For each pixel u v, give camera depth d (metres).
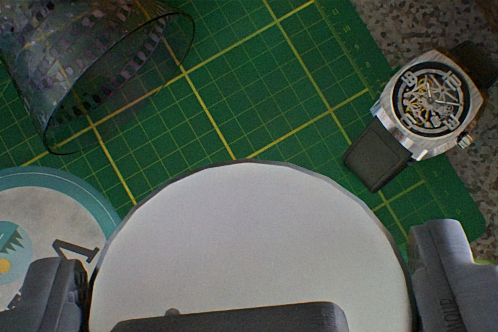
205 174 0.237
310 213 0.236
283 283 0.232
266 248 0.234
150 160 0.526
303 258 0.233
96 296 0.231
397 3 0.538
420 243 0.228
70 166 0.527
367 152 0.470
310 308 0.146
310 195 0.236
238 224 0.235
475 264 0.217
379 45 0.534
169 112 0.529
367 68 0.529
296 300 0.231
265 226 0.235
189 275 0.233
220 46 0.534
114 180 0.525
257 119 0.527
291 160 0.522
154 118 0.529
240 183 0.237
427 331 0.202
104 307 0.230
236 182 0.236
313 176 0.236
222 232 0.235
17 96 0.534
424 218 0.515
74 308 0.220
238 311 0.148
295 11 0.535
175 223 0.235
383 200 0.517
